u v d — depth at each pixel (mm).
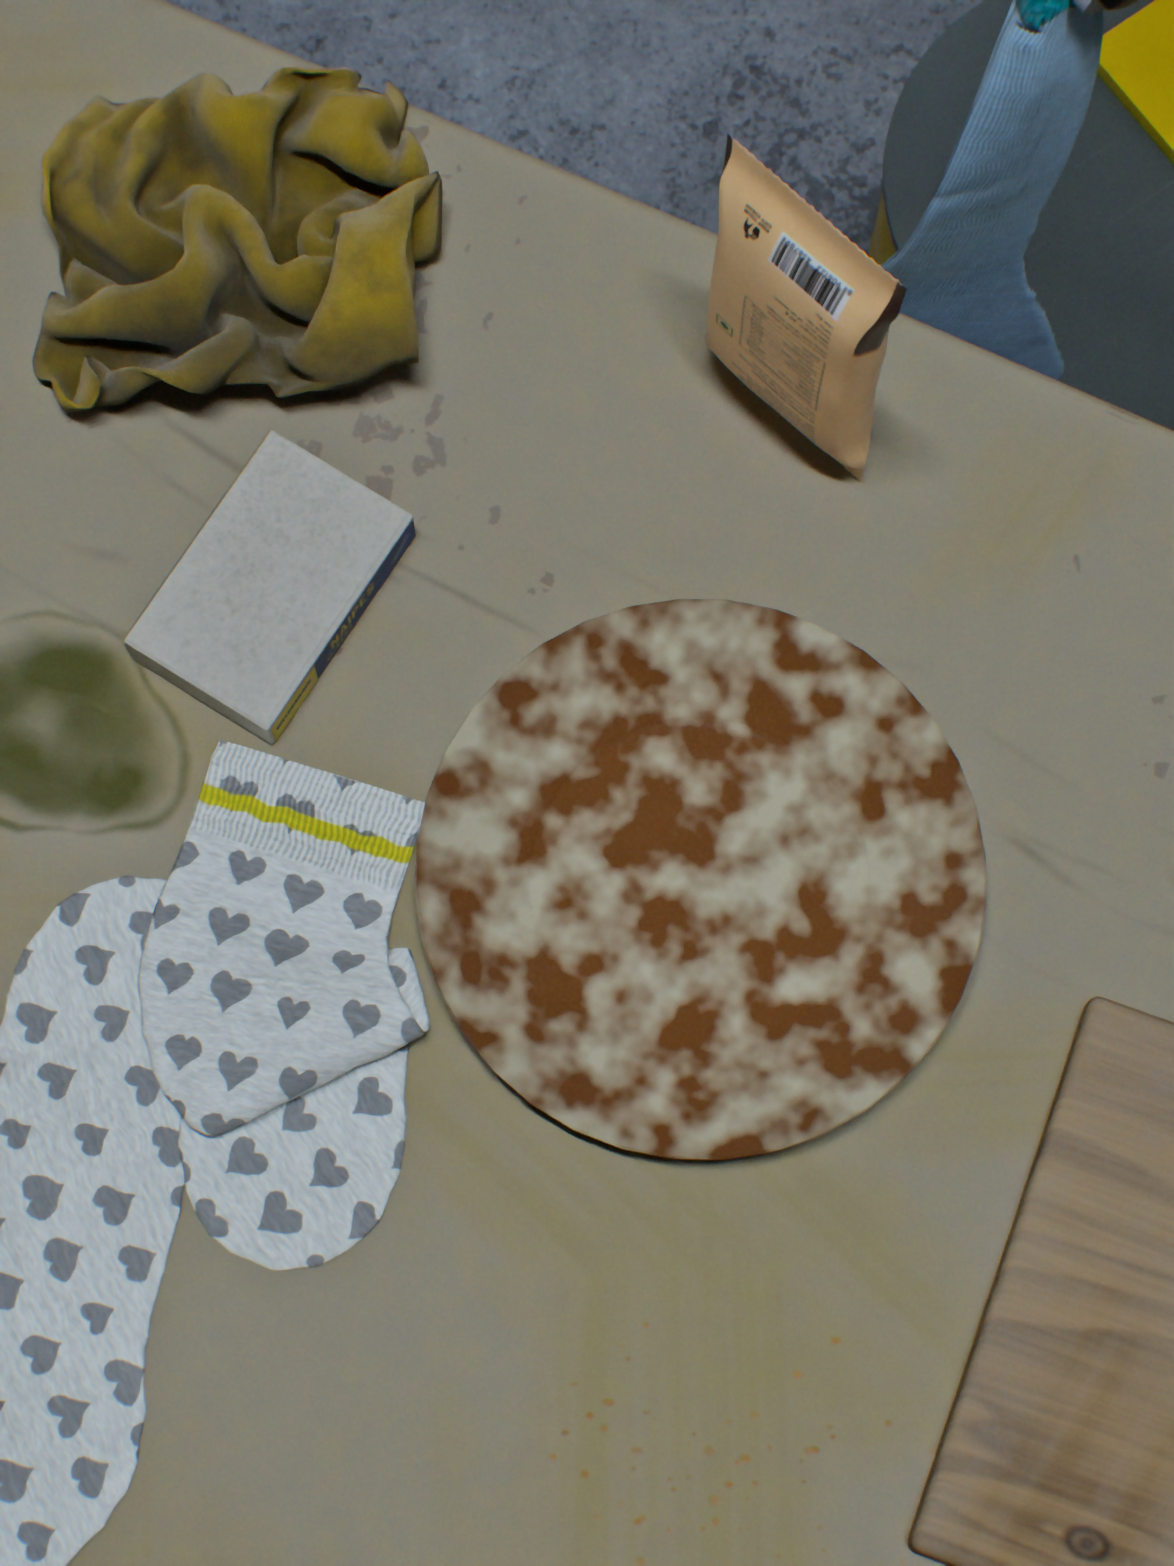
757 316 1041
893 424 1146
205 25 1186
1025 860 1105
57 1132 1076
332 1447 1052
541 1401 1056
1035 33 989
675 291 1159
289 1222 1068
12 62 1182
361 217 1118
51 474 1139
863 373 1033
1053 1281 1051
